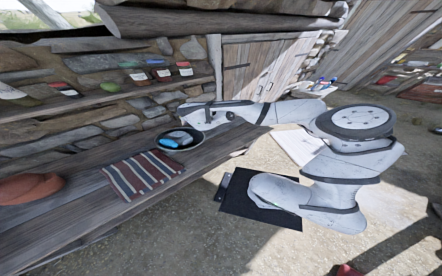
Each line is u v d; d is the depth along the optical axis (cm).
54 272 83.4
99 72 58.4
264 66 116.5
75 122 70.4
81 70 53.2
